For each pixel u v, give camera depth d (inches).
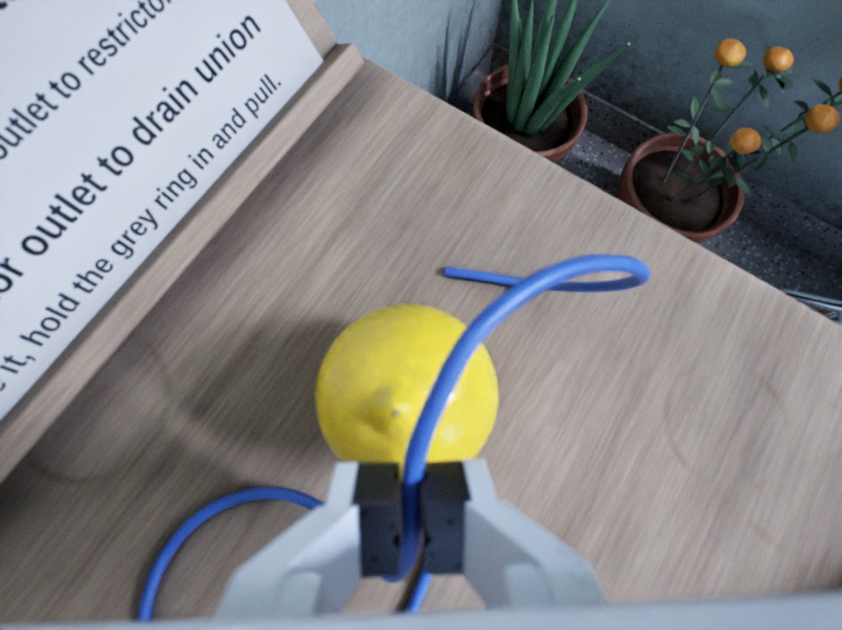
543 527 7.17
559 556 2.75
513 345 7.97
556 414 7.66
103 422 7.44
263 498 6.92
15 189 6.03
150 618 6.61
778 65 26.05
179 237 7.39
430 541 3.44
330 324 7.99
